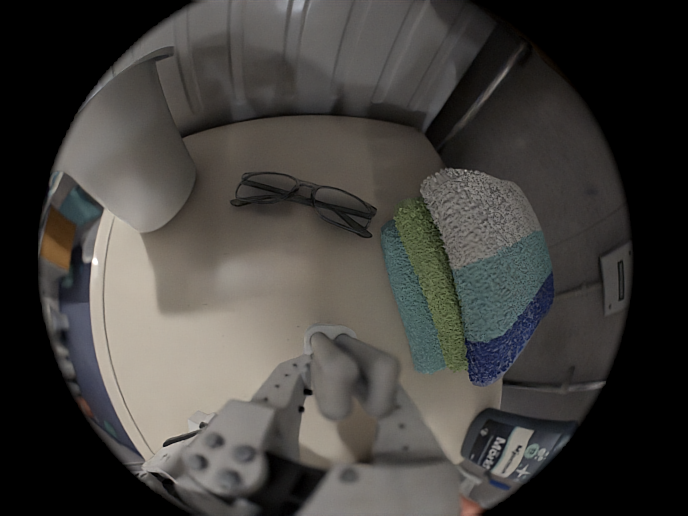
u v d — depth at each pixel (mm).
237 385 115
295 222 166
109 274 103
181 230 142
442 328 107
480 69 128
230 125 194
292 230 163
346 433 116
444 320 106
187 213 148
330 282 156
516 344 66
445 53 108
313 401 123
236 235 152
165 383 95
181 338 115
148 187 87
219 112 176
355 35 102
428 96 203
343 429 117
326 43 113
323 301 150
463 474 148
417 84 181
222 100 159
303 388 76
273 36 87
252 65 122
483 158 239
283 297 145
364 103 224
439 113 295
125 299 105
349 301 154
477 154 249
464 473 150
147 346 101
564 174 89
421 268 118
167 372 100
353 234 173
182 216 146
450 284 107
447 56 112
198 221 148
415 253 120
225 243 148
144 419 62
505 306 67
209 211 154
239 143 185
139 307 110
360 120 238
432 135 346
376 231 179
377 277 165
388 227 157
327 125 219
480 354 69
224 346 123
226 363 119
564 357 88
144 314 110
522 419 67
